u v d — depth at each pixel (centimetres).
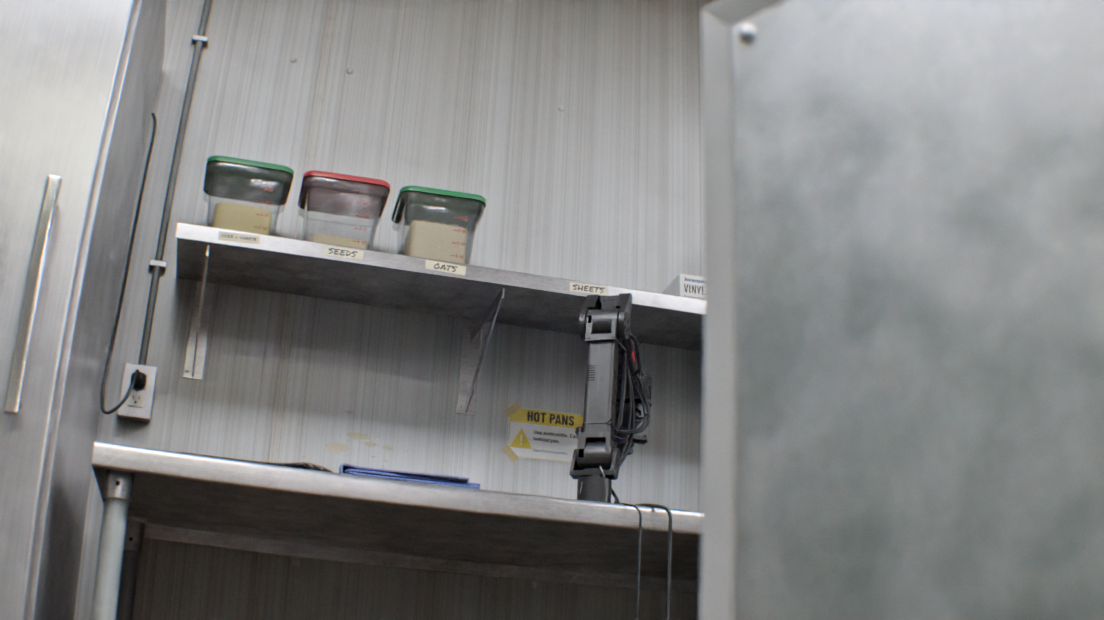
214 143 291.3
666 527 213.8
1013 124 51.1
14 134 196.9
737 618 55.1
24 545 177.0
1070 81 49.4
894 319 53.3
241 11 304.5
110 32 207.5
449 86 313.2
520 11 326.4
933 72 55.1
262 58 301.8
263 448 271.5
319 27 308.9
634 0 337.7
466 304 285.3
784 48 62.6
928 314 52.1
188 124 291.0
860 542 51.5
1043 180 49.3
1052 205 48.7
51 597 201.0
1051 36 50.6
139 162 271.8
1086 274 46.8
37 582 181.2
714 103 65.4
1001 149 51.3
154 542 258.3
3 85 199.1
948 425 49.9
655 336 299.3
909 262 53.5
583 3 332.7
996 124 51.8
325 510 227.8
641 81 329.4
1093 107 48.3
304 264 267.2
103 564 189.8
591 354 233.8
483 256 300.6
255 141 294.3
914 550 49.4
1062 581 44.0
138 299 274.3
